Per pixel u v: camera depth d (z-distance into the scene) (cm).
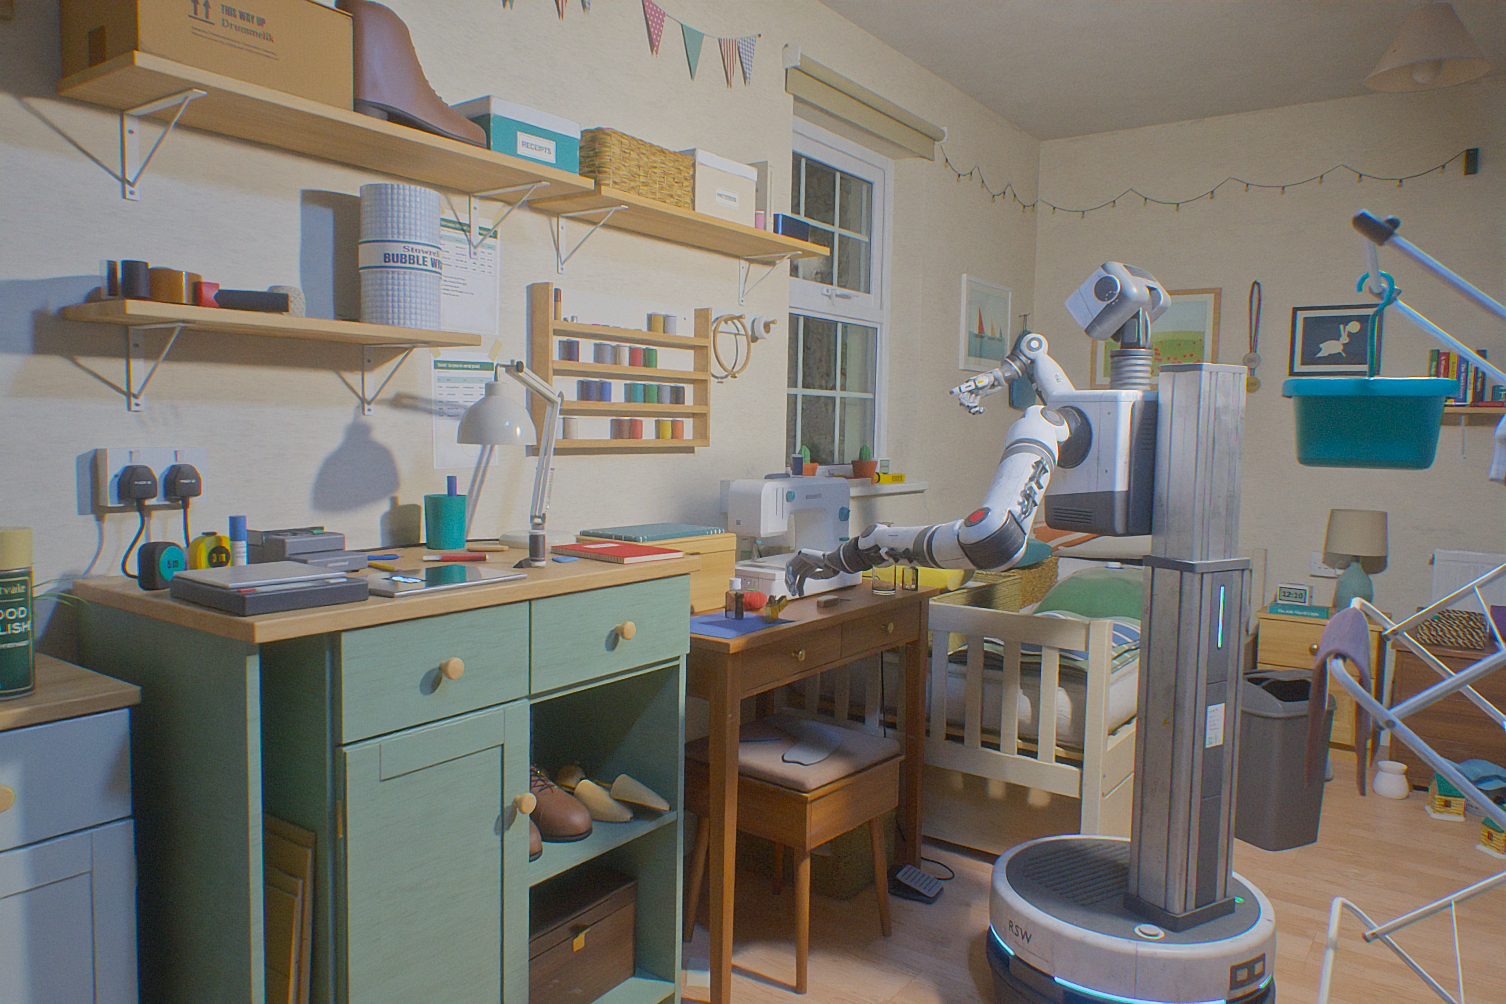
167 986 144.6
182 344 167.5
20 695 127.1
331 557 163.1
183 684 137.8
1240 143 409.7
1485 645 339.2
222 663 131.7
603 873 205.3
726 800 201.6
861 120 330.4
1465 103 367.5
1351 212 389.1
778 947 231.3
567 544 199.4
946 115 381.3
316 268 185.4
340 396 190.7
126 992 134.4
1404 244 93.5
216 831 134.6
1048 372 253.3
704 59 268.5
